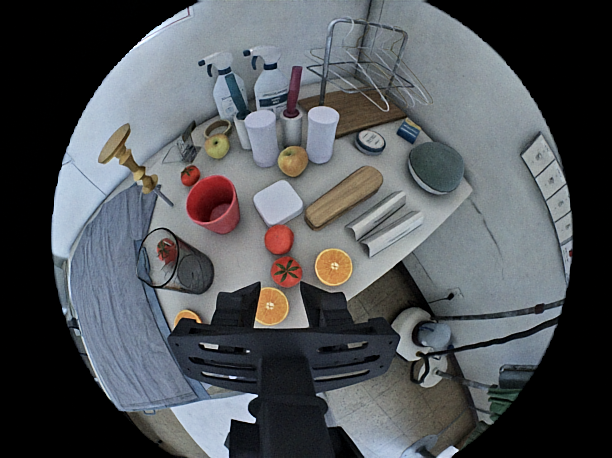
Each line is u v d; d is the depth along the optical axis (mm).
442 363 1061
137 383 246
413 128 539
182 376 289
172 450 522
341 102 566
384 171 496
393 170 500
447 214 469
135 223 392
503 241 470
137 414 625
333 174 480
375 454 765
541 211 264
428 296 1107
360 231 411
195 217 347
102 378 195
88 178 300
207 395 284
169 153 491
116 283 334
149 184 310
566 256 151
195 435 299
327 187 467
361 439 852
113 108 227
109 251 359
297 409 64
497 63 146
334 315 133
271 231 373
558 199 161
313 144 432
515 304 450
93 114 168
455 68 298
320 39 439
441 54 297
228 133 504
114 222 389
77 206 305
